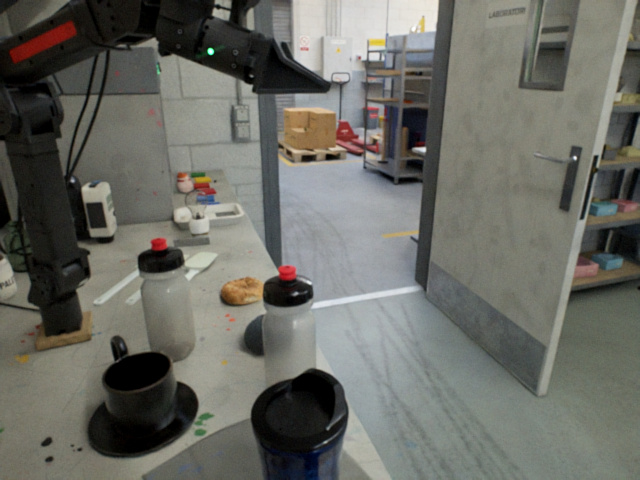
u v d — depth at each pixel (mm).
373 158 6782
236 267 1058
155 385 556
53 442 570
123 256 1114
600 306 2680
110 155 1246
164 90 1905
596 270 2740
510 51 1854
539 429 1775
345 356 2208
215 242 1204
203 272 1032
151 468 534
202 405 633
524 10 1757
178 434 573
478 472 1587
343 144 7427
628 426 1793
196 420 606
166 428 587
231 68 516
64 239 713
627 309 2650
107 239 1187
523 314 1963
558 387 2007
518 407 1888
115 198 1289
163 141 1278
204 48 505
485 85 2024
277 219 2271
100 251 1142
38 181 658
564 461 1633
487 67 1998
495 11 1909
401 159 5205
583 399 1936
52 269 709
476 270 2247
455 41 2194
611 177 2967
